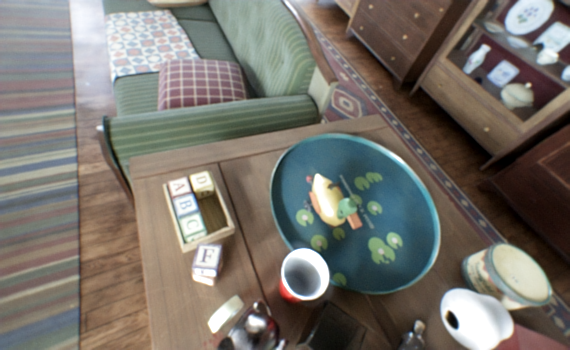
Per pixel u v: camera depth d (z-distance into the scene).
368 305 0.542
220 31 1.654
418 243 0.650
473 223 1.714
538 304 0.525
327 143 0.792
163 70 1.148
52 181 1.320
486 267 0.570
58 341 0.983
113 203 1.319
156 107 1.158
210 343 0.452
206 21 1.684
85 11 2.219
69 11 2.165
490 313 0.482
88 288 1.094
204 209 0.587
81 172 1.381
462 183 1.924
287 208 0.633
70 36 1.988
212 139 0.895
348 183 0.717
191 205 0.541
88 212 1.270
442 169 1.962
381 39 2.497
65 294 1.066
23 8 2.063
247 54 1.399
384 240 0.635
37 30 1.951
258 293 0.513
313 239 0.599
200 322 0.467
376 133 0.874
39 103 1.579
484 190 1.882
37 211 1.226
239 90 1.147
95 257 1.164
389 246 0.628
